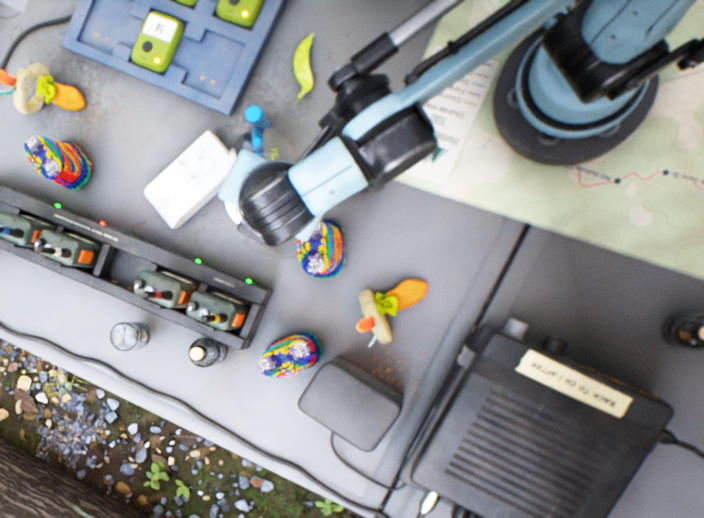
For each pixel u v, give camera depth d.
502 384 0.911
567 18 0.771
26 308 1.280
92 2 1.180
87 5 1.181
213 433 1.182
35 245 1.104
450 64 0.627
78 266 1.142
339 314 1.103
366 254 1.084
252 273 1.143
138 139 1.190
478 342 0.975
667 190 0.953
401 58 1.050
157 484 1.949
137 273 1.184
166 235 1.186
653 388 0.974
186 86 1.136
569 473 0.895
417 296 1.054
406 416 1.082
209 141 1.119
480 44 0.615
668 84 0.944
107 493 2.060
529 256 1.013
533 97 0.898
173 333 1.193
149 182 1.189
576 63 0.779
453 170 1.036
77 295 1.246
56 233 1.111
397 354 1.080
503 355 0.910
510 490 0.918
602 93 0.784
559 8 0.612
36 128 1.250
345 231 1.092
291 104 1.105
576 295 0.997
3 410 2.151
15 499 1.855
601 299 0.987
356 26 1.067
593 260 0.987
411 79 0.644
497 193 1.019
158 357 1.205
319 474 1.130
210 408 1.181
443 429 0.940
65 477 1.913
